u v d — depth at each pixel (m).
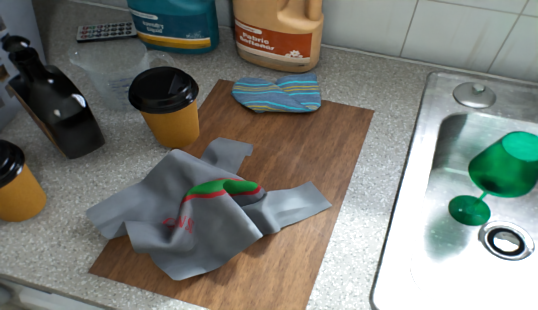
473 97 0.784
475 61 0.825
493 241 0.805
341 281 0.591
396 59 0.860
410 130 0.751
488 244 0.803
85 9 0.967
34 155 0.723
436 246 0.801
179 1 0.773
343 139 0.739
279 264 0.606
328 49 0.881
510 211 0.844
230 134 0.747
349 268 0.602
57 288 0.587
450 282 0.760
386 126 0.757
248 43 0.812
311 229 0.638
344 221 0.646
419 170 0.698
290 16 0.743
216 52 0.877
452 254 0.791
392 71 0.841
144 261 0.609
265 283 0.590
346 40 0.871
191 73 0.840
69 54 0.876
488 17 0.744
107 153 0.724
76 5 0.976
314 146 0.730
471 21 0.760
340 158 0.715
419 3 0.760
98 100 0.798
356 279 0.593
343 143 0.734
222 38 0.904
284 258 0.611
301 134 0.746
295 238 0.629
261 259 0.610
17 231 0.639
